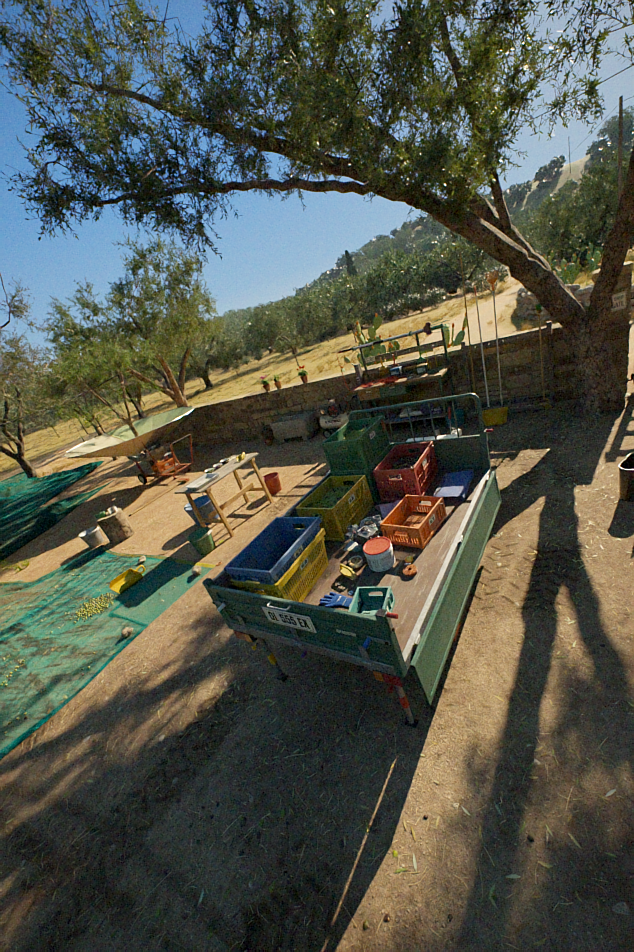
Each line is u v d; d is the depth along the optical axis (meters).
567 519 3.291
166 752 2.443
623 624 2.293
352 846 1.734
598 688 2.017
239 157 3.786
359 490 3.004
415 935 1.440
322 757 2.125
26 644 4.093
